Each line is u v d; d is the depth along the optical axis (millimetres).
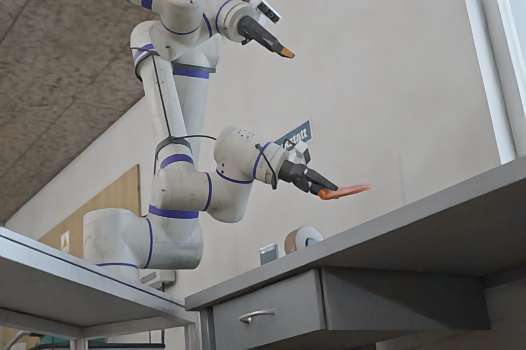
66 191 4974
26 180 5211
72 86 3980
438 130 2366
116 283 1746
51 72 3814
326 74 2866
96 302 1972
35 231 5389
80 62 3750
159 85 1967
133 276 2152
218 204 1845
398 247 1637
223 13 1778
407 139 2472
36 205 5443
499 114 2234
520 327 2029
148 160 4023
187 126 2219
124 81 3988
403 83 2520
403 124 2496
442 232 1550
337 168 2743
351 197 2661
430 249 1688
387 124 2558
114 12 3360
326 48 2887
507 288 2080
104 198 4396
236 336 1942
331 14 2888
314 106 2902
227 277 3248
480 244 1693
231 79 3430
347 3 2817
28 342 5174
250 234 3146
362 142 2650
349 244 1589
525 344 2008
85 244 2174
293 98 3020
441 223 1480
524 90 2253
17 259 1364
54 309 2009
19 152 4737
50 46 3575
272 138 3105
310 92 2934
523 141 2199
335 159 2759
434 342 2268
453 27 2368
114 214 2178
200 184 1816
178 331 3533
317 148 2854
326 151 2807
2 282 1663
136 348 2651
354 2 2784
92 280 1633
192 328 2202
